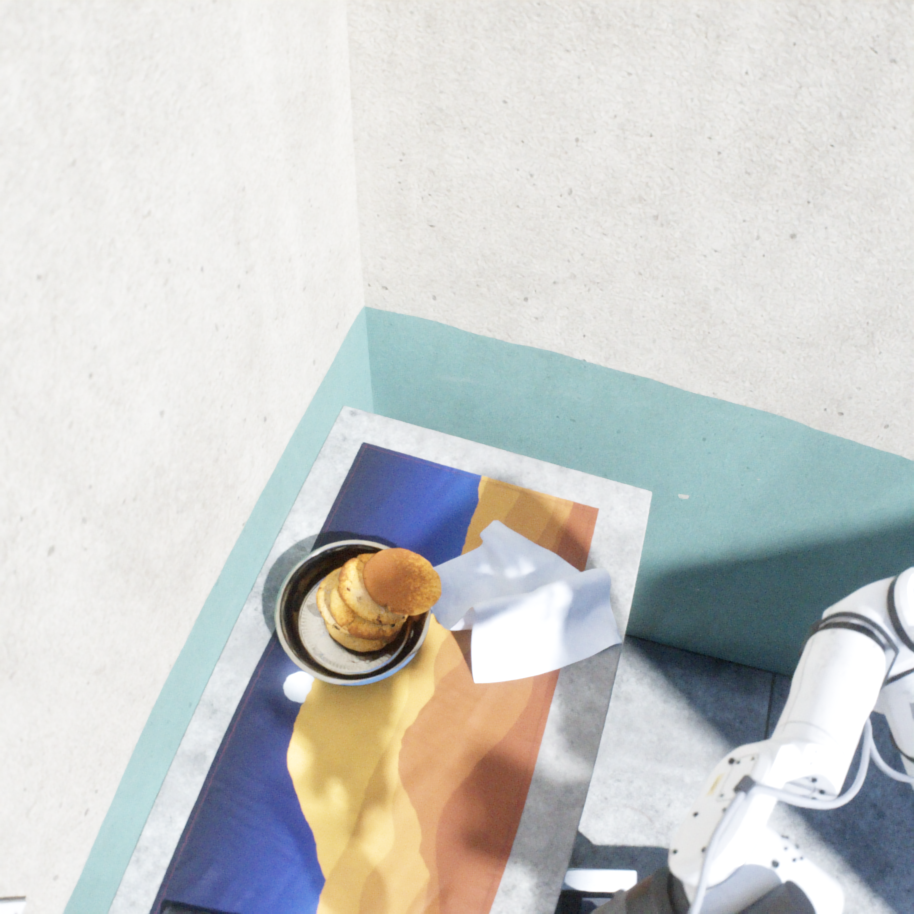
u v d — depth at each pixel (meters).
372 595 0.831
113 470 0.540
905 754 0.491
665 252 0.824
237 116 0.561
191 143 0.510
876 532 1.120
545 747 0.818
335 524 0.981
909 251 0.695
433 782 0.787
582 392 1.078
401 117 0.780
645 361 0.983
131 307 0.505
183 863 0.705
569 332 0.985
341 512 0.993
